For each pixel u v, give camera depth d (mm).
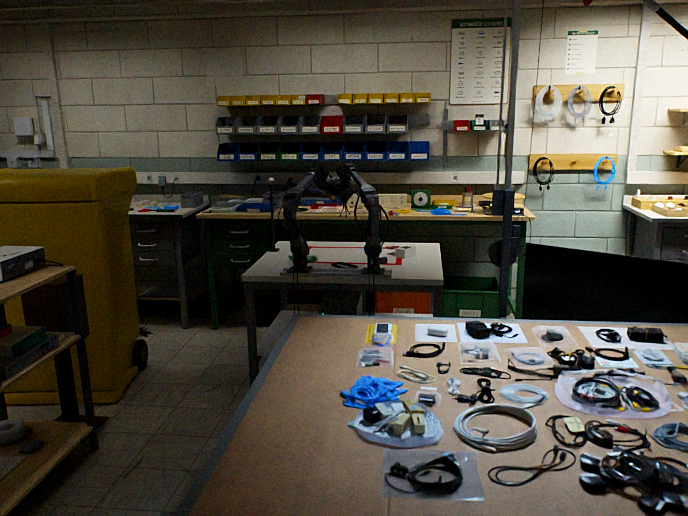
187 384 3754
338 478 1520
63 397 3170
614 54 4392
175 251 4566
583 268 3915
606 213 4678
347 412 1847
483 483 1492
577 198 4675
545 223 4750
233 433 1749
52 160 5078
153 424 3283
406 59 4561
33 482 2548
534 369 2128
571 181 4648
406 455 1615
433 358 2232
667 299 3638
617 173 4596
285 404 1902
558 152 4606
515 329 2509
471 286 4803
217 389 3681
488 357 2234
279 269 3552
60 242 3282
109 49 4796
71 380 3176
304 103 4549
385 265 3608
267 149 4830
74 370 3454
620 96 4402
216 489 1482
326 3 4525
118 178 3569
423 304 4479
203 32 4679
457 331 2495
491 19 4419
